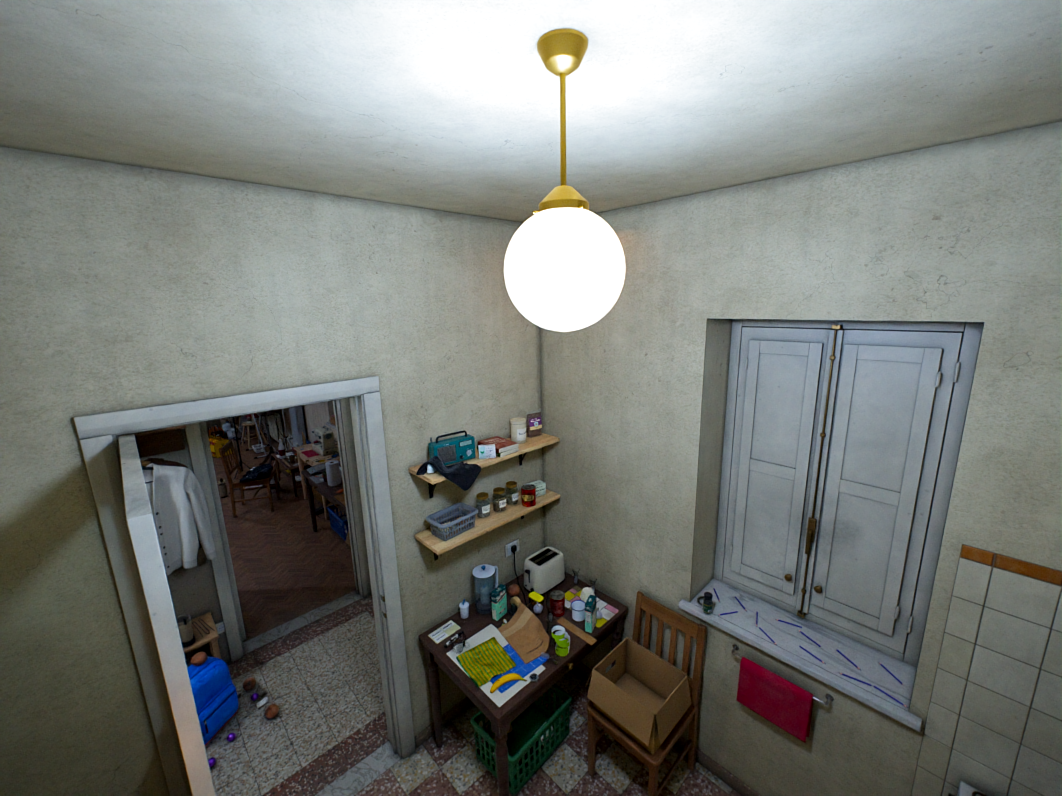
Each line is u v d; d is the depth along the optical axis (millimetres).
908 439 1761
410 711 2465
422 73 882
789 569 2174
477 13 703
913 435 1743
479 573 2526
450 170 1530
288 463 5960
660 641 2407
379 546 2206
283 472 6428
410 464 2269
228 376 1667
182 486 2636
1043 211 1248
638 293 2234
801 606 2155
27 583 1374
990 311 1355
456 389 2405
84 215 1351
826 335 1915
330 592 3947
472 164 1468
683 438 2184
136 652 1573
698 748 2428
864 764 1827
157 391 1529
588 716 2299
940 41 808
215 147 1264
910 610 1859
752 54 838
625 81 932
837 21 743
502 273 2518
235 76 879
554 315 812
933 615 1579
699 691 2282
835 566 2028
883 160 1476
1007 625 1441
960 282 1392
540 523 3052
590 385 2563
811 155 1448
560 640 2218
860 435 1875
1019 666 1437
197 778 1039
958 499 1479
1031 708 1433
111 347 1433
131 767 1623
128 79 882
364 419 2065
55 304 1334
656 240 2115
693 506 2206
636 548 2514
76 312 1367
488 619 2516
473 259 2366
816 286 1673
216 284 1603
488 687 2071
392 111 1053
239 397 1686
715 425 2230
